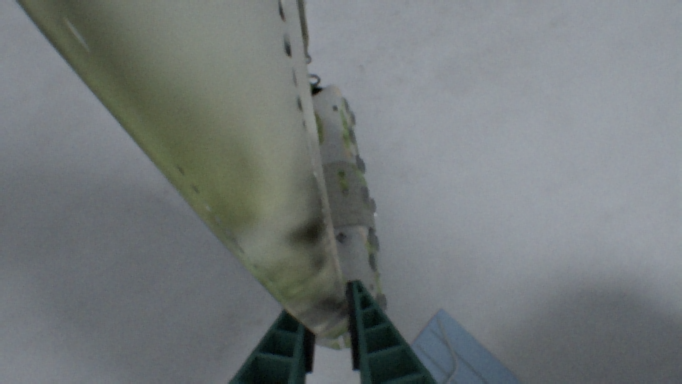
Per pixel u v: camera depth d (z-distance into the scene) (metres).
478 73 0.333
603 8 0.351
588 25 0.346
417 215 0.298
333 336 0.127
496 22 0.348
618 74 0.331
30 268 0.289
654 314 0.276
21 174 0.311
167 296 0.283
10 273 0.289
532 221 0.296
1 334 0.276
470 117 0.321
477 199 0.301
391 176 0.307
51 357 0.272
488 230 0.294
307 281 0.051
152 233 0.296
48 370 0.269
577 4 0.352
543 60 0.336
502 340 0.272
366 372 0.070
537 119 0.320
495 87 0.329
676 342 0.270
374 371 0.076
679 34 0.342
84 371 0.269
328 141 0.201
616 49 0.338
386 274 0.285
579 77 0.331
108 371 0.269
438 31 0.346
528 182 0.305
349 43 0.343
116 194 0.305
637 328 0.273
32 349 0.273
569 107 0.323
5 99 0.331
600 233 0.292
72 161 0.314
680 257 0.287
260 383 0.079
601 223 0.295
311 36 0.346
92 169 0.312
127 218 0.300
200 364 0.269
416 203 0.301
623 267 0.285
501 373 0.264
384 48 0.341
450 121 0.320
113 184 0.308
